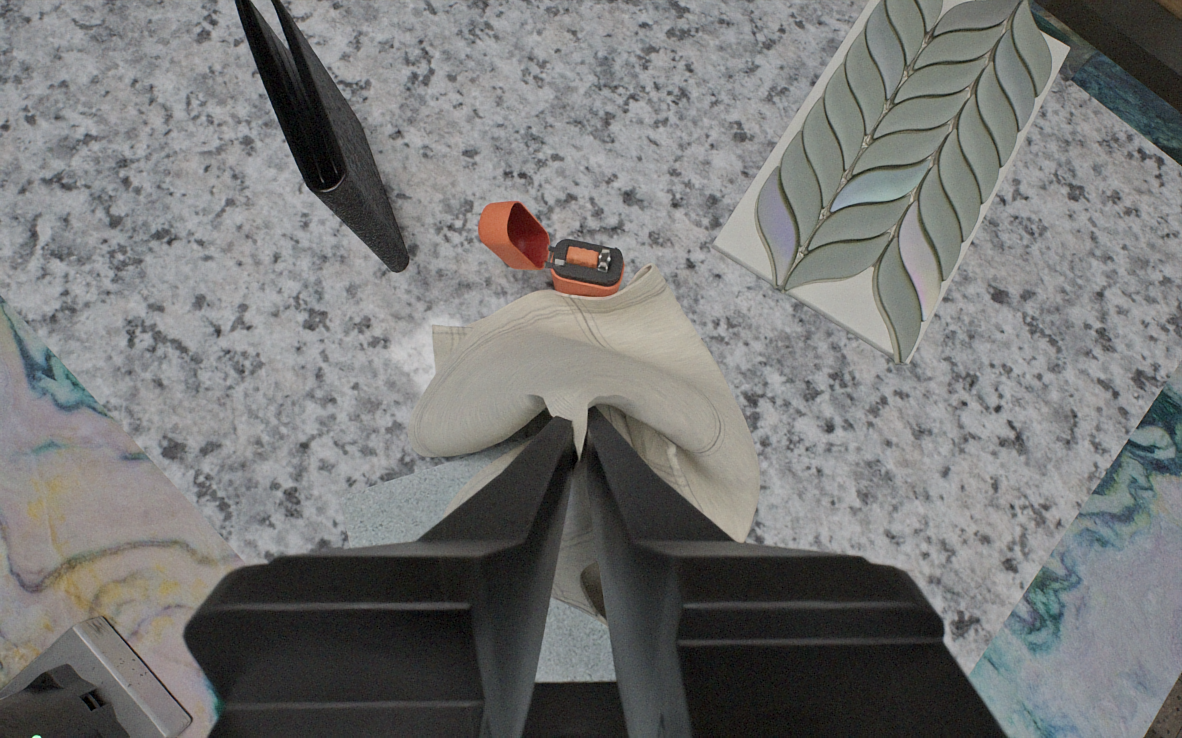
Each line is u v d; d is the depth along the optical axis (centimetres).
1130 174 35.6
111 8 33.4
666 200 33.0
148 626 26.4
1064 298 33.3
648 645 6.4
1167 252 34.5
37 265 29.7
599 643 25.6
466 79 33.9
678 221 32.8
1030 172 35.1
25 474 27.5
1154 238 34.6
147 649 26.2
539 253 26.7
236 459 28.2
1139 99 37.0
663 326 30.7
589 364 14.7
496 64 34.3
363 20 34.3
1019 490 30.5
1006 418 31.4
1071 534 30.3
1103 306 33.4
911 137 33.4
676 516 7.8
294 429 28.7
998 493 30.4
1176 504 31.0
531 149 33.2
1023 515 30.3
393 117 33.0
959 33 35.3
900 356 30.4
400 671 5.0
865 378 31.4
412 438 26.3
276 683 5.1
